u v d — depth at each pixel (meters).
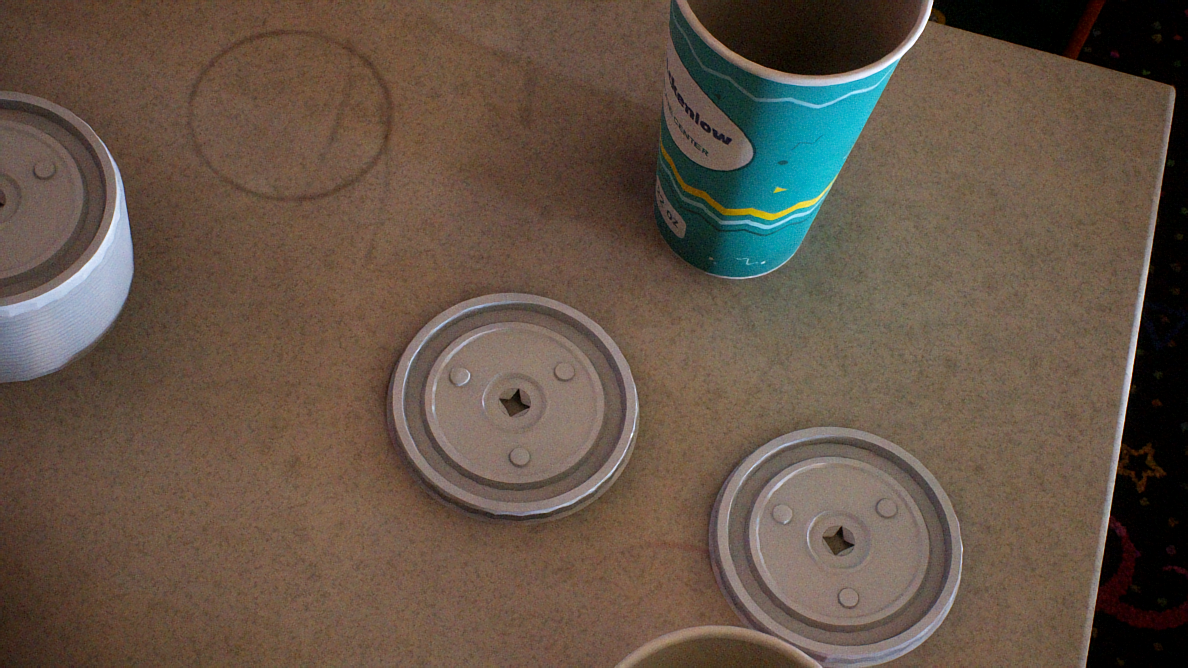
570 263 0.893
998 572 0.851
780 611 0.831
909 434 0.874
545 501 0.837
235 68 0.919
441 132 0.915
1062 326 0.903
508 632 0.820
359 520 0.834
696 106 0.797
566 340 0.870
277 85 0.917
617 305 0.887
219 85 0.915
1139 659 1.760
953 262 0.912
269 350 0.862
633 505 0.848
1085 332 0.903
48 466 0.831
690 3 0.826
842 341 0.890
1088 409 0.887
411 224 0.894
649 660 0.713
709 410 0.870
